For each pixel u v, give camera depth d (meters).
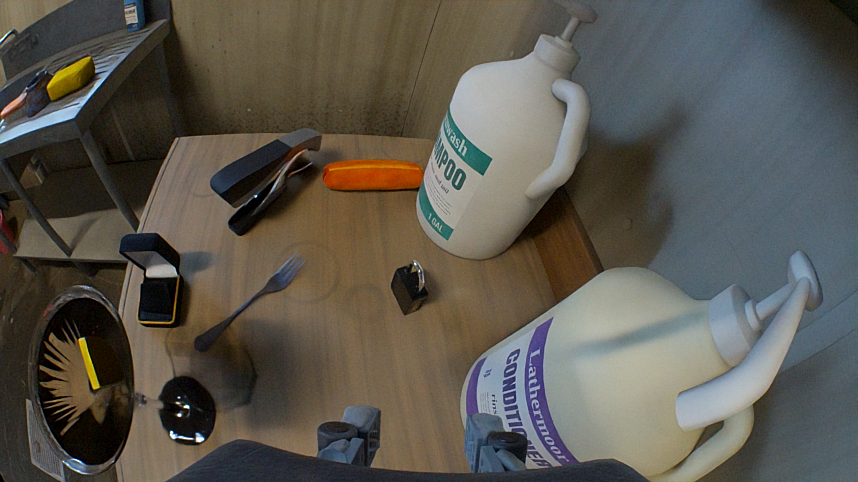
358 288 0.348
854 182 0.082
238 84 0.950
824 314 0.108
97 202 0.776
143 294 0.222
